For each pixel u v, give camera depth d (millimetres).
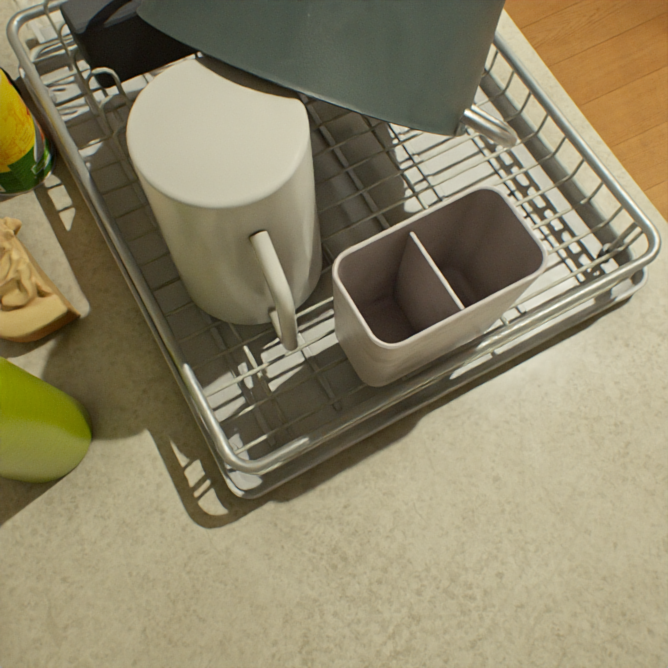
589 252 550
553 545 475
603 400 511
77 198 572
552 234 556
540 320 461
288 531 478
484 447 499
